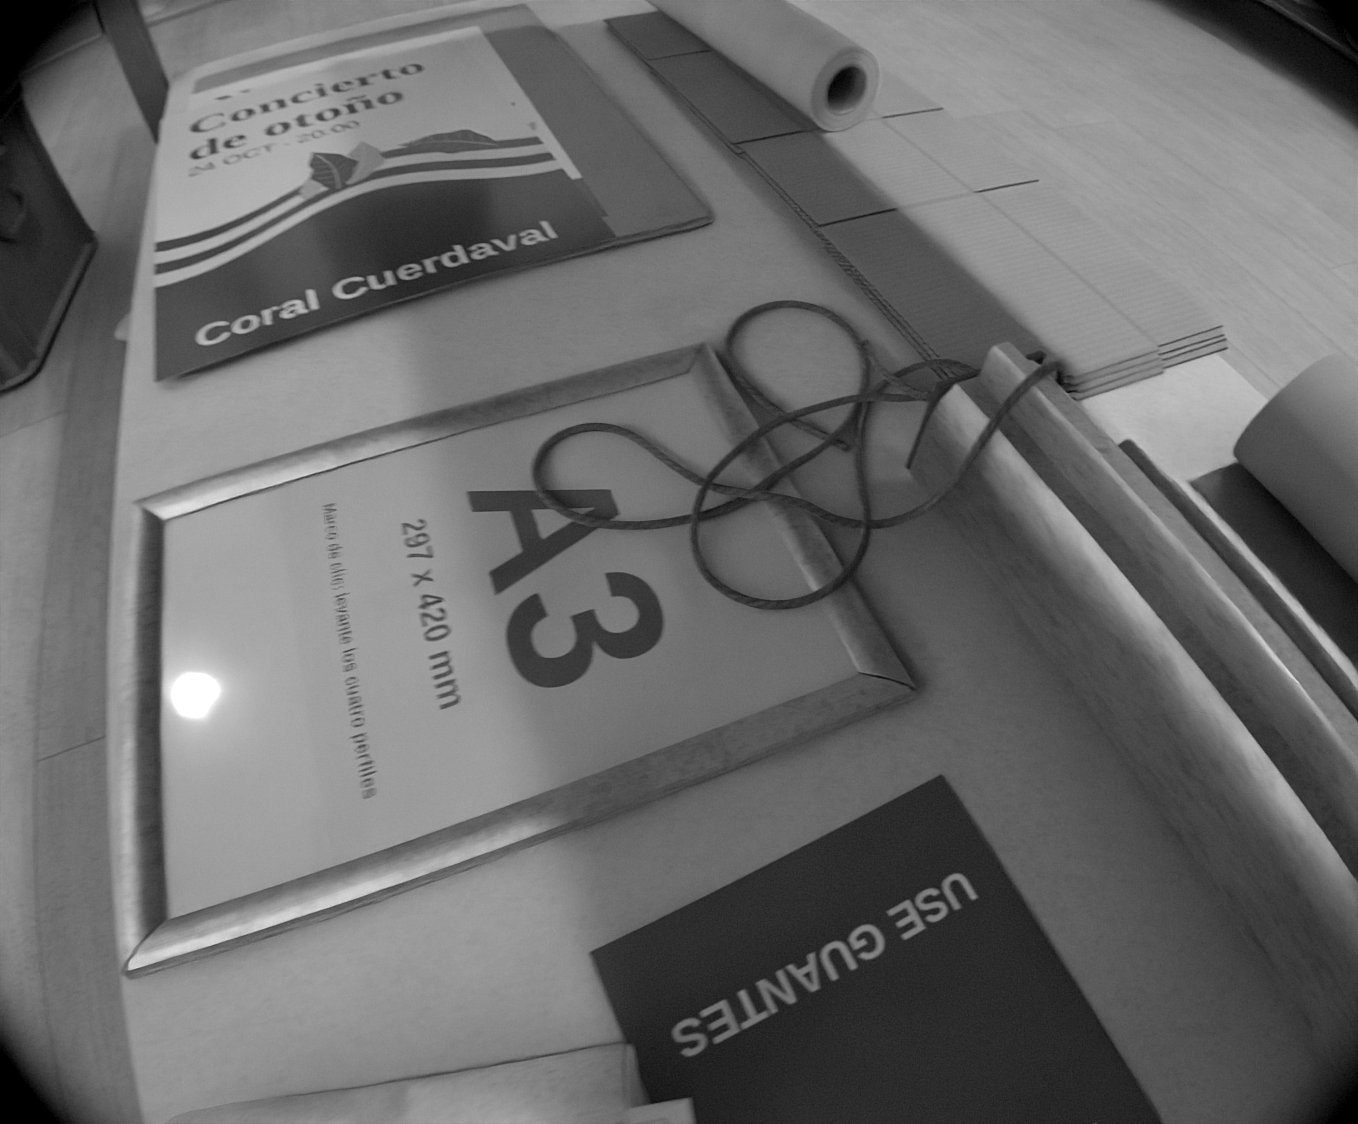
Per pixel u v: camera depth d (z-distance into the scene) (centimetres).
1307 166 131.0
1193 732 34.2
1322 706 29.9
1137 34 167.3
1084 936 35.4
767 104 82.2
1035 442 42.0
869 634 43.8
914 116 81.4
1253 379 92.2
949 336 58.9
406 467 52.0
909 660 44.1
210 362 57.5
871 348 59.1
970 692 43.0
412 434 53.0
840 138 77.7
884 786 39.9
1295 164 130.9
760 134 77.9
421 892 36.5
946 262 64.7
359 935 35.2
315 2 174.8
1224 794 33.1
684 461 52.5
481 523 49.3
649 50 91.5
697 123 82.1
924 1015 33.4
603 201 70.5
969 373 45.1
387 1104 27.3
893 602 46.4
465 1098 27.4
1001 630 45.3
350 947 34.9
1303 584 47.4
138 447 53.7
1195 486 52.2
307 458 51.4
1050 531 39.9
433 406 55.9
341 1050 32.3
